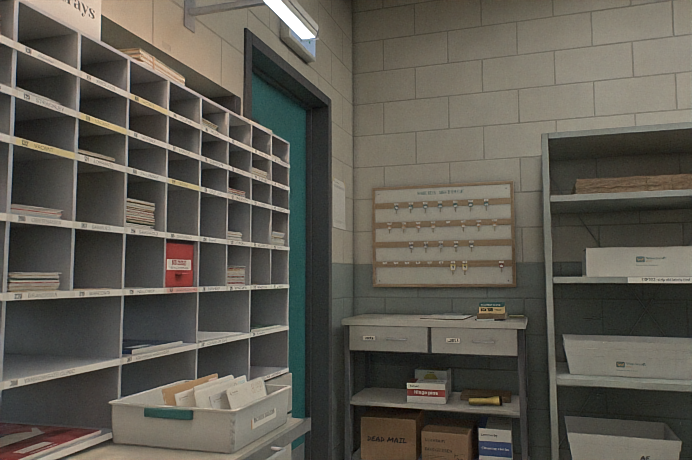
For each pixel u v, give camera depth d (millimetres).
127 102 1323
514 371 3292
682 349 2665
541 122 3354
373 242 3575
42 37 1213
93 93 1307
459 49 3532
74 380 1304
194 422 1173
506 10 3465
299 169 3153
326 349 3133
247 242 1837
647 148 3018
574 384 2674
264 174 1987
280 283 2138
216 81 2132
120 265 1292
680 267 2684
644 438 2659
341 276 3403
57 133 1185
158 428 1198
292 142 3074
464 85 3505
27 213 1071
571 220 3263
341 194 3442
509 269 3327
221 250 1721
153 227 1431
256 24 2454
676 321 3070
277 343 2123
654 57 3202
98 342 1293
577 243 3244
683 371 2668
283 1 1788
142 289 1348
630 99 3221
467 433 2999
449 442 2999
